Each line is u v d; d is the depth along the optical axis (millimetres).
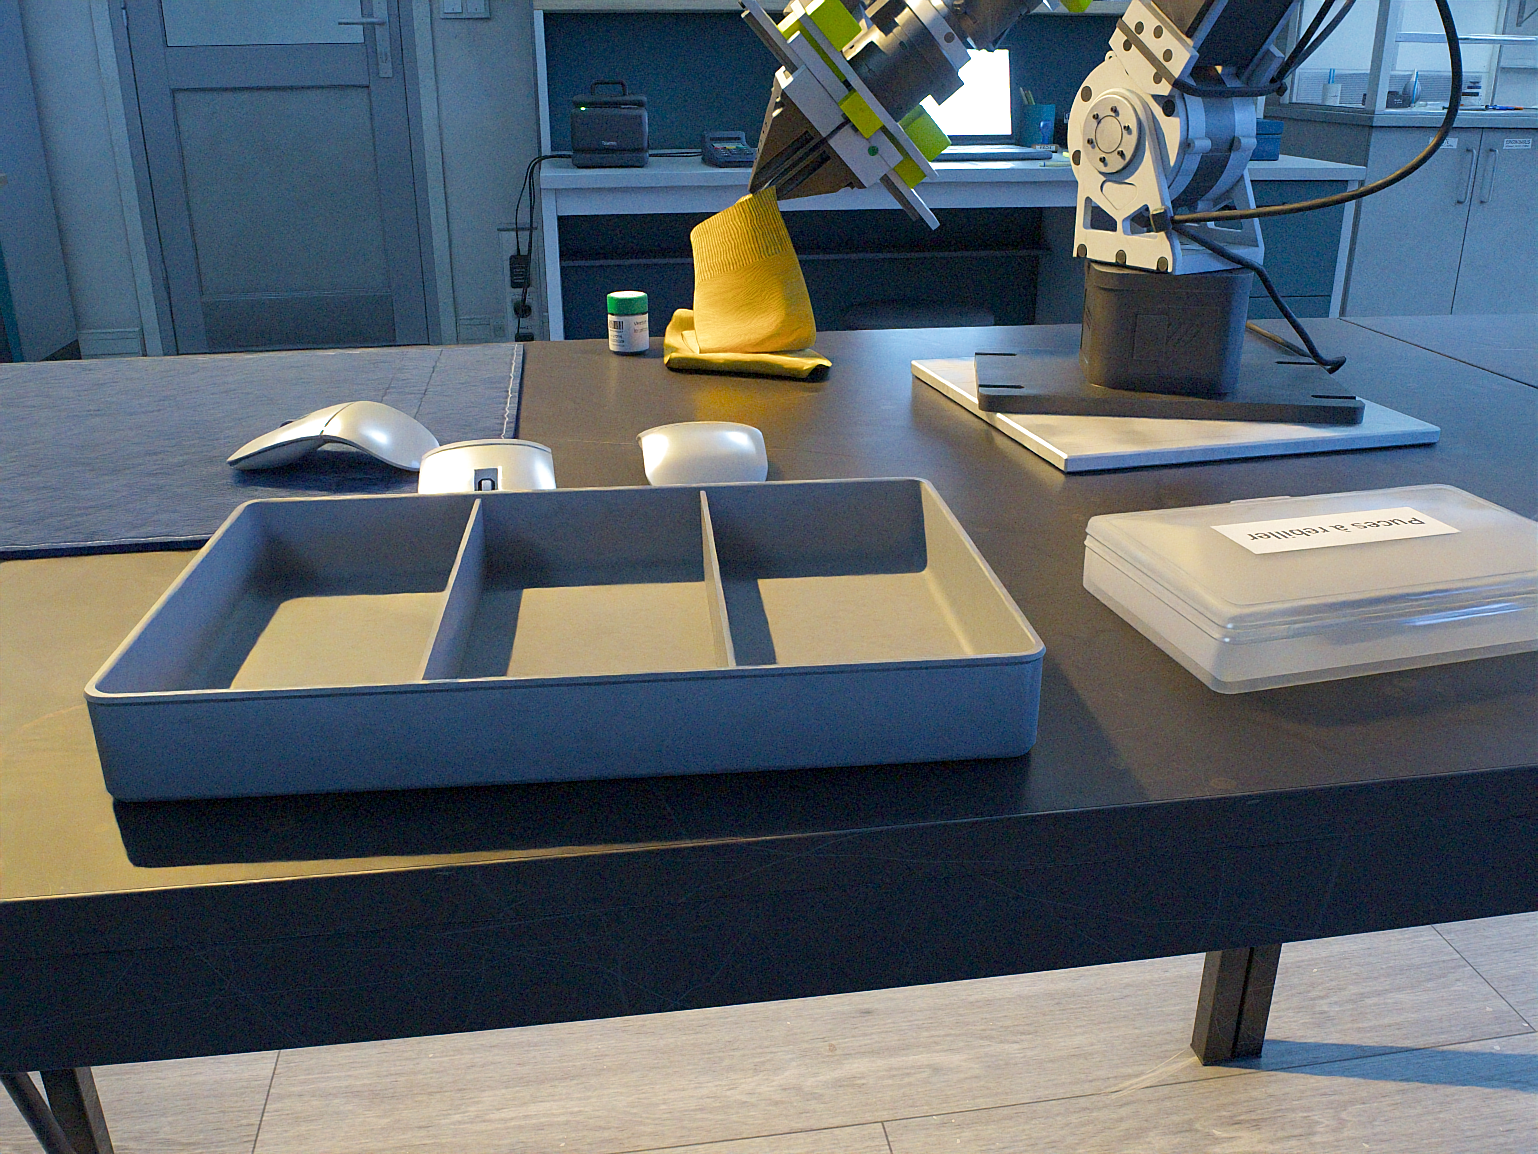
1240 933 391
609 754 370
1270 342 949
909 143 851
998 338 958
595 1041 1324
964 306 2682
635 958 359
